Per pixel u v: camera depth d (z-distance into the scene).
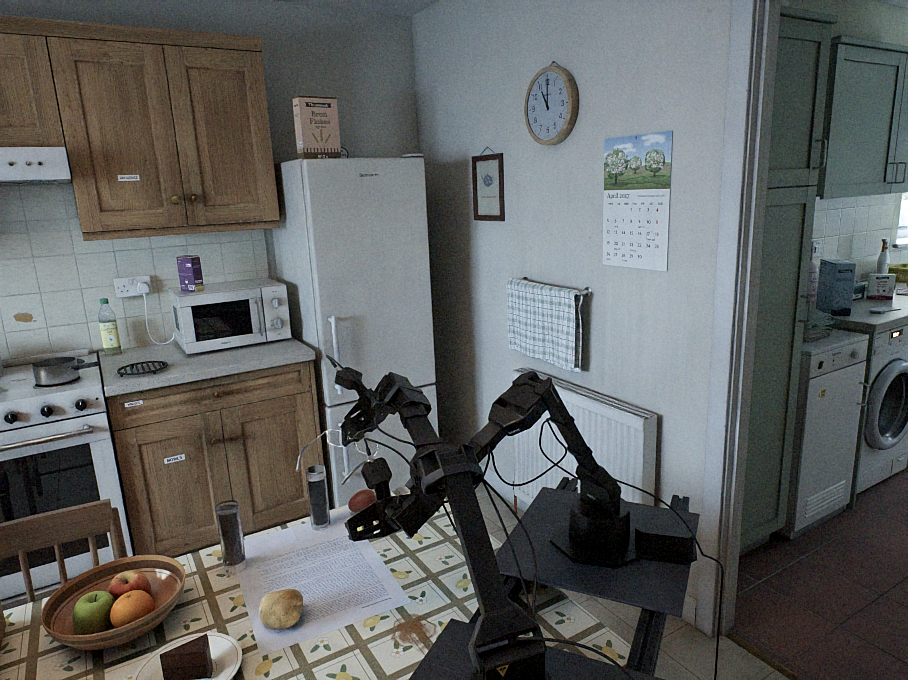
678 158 1.969
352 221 2.621
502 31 2.621
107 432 2.279
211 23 2.769
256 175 2.689
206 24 2.759
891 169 3.106
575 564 1.267
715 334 1.936
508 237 2.817
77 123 2.317
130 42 2.368
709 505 2.062
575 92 2.286
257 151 2.666
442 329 3.492
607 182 2.239
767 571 2.496
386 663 1.086
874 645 2.083
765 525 2.541
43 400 2.160
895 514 2.868
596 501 1.315
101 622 1.166
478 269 3.074
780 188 2.179
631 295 2.232
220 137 2.581
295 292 2.868
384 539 1.473
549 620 1.175
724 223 1.848
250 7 2.839
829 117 2.764
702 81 1.854
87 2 2.524
